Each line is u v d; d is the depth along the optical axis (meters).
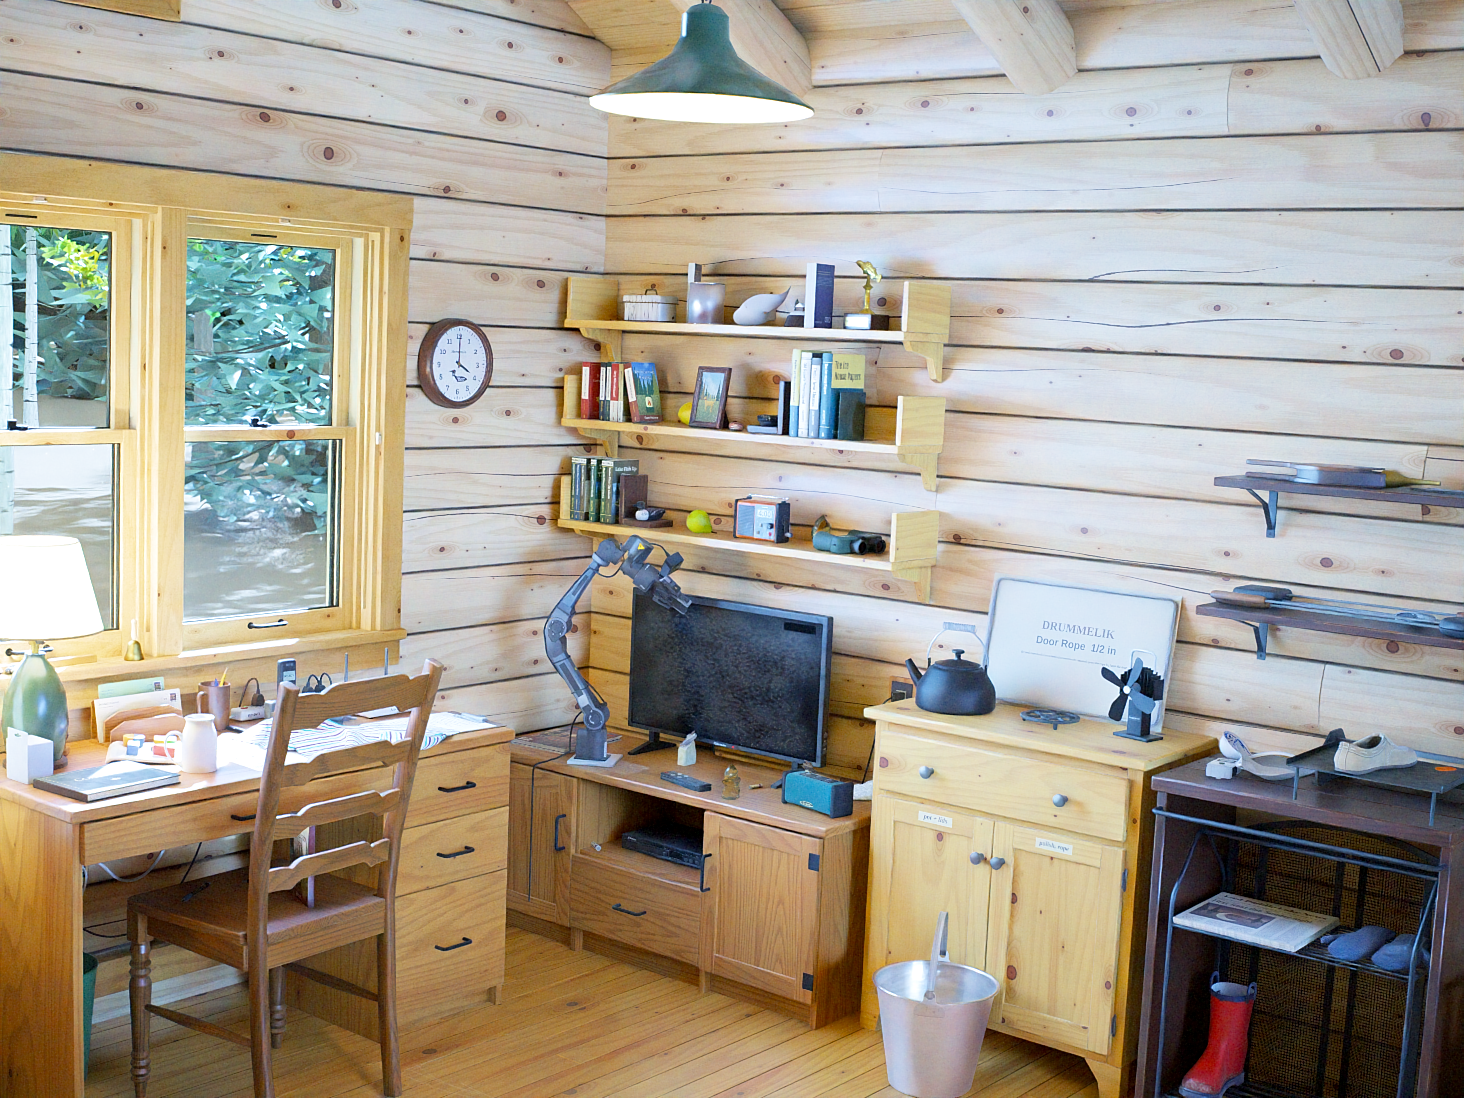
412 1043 4.624
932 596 5.115
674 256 5.622
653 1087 4.420
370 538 5.191
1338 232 4.328
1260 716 4.531
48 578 4.082
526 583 5.688
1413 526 4.271
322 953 4.731
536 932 5.516
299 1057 4.499
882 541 5.092
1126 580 4.734
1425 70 4.173
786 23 5.164
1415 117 4.201
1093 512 4.780
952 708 4.711
